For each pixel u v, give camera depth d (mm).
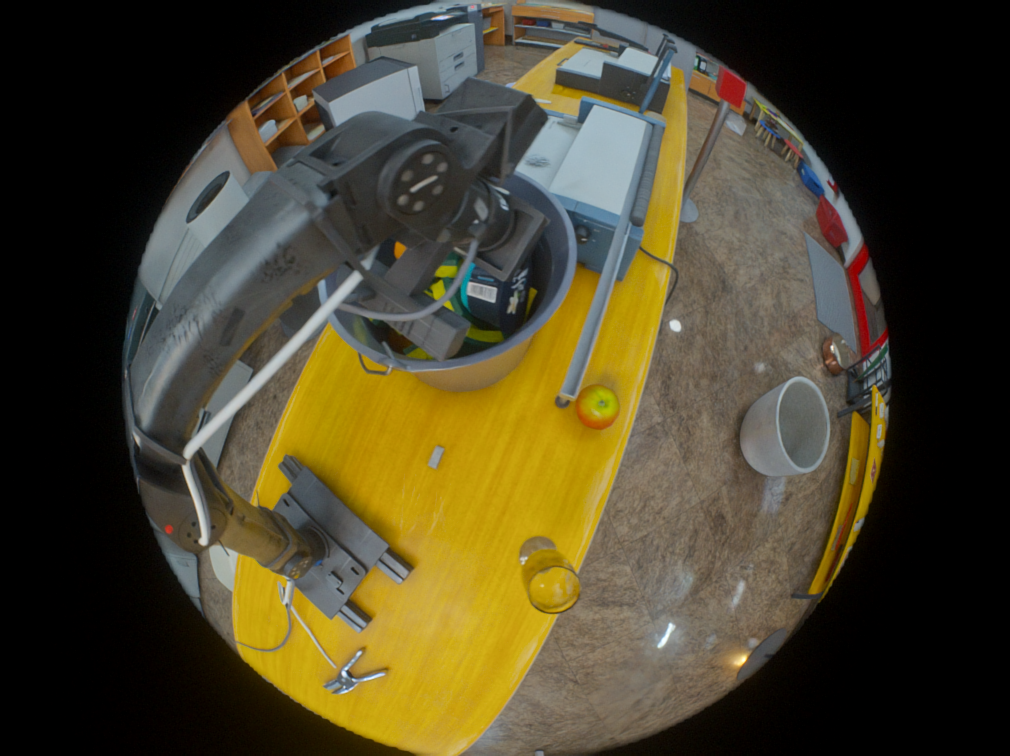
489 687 436
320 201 131
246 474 1405
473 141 181
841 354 1523
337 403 582
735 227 1812
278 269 138
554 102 842
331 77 1529
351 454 557
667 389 1513
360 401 583
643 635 1192
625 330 616
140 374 97
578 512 529
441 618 479
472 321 472
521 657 456
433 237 205
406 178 152
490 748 958
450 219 225
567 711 1068
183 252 998
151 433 100
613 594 1262
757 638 1093
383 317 238
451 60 1847
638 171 565
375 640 461
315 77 1262
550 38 2539
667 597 1243
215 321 120
